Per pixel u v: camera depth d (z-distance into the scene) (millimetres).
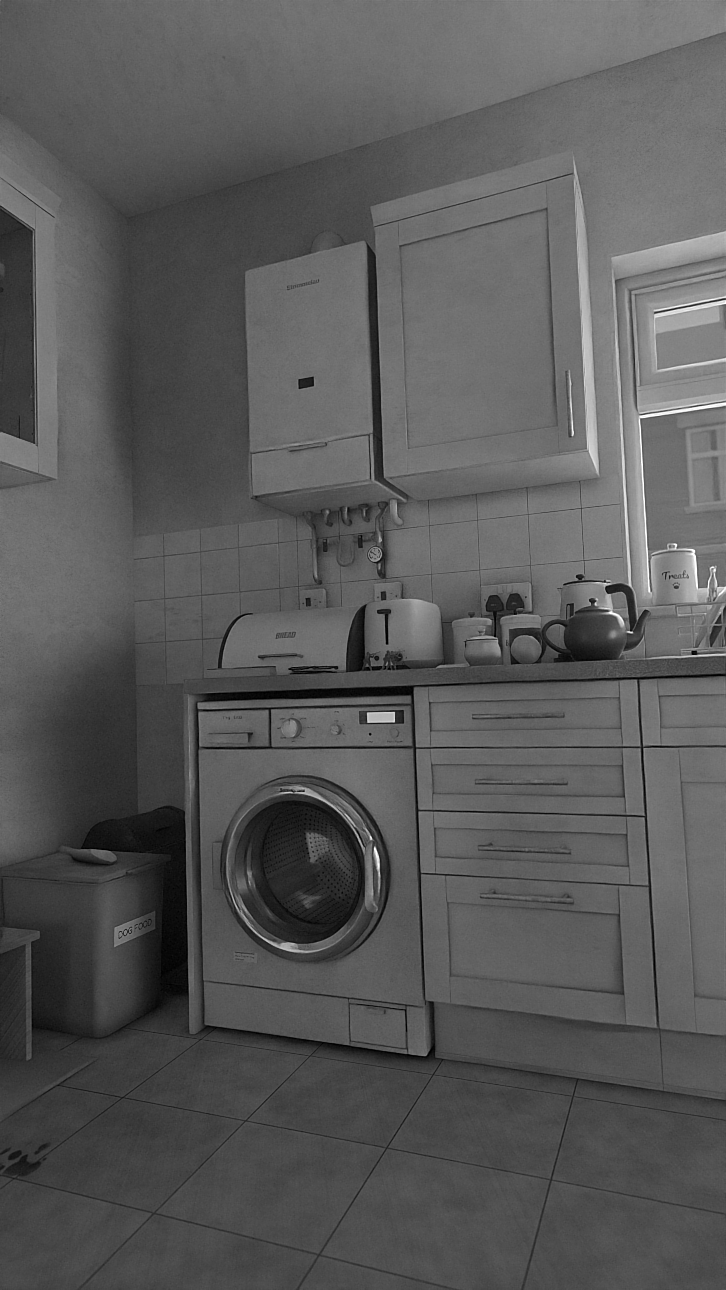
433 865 1849
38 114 2462
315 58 2281
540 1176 1421
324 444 2298
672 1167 1436
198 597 2805
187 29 2169
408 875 1894
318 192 2699
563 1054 1785
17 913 2170
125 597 2860
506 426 2112
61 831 2508
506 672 1784
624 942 1687
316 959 1926
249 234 2794
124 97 2404
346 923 1904
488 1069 1823
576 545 2321
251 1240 1281
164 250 2927
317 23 2163
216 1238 1288
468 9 2136
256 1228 1309
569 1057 1780
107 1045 2020
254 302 2422
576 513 2325
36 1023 2137
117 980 2108
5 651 2340
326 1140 1557
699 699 1661
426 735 1869
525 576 2372
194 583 2814
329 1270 1209
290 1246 1264
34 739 2425
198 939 2101
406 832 1901
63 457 2608
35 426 2077
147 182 2799
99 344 2807
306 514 2598
